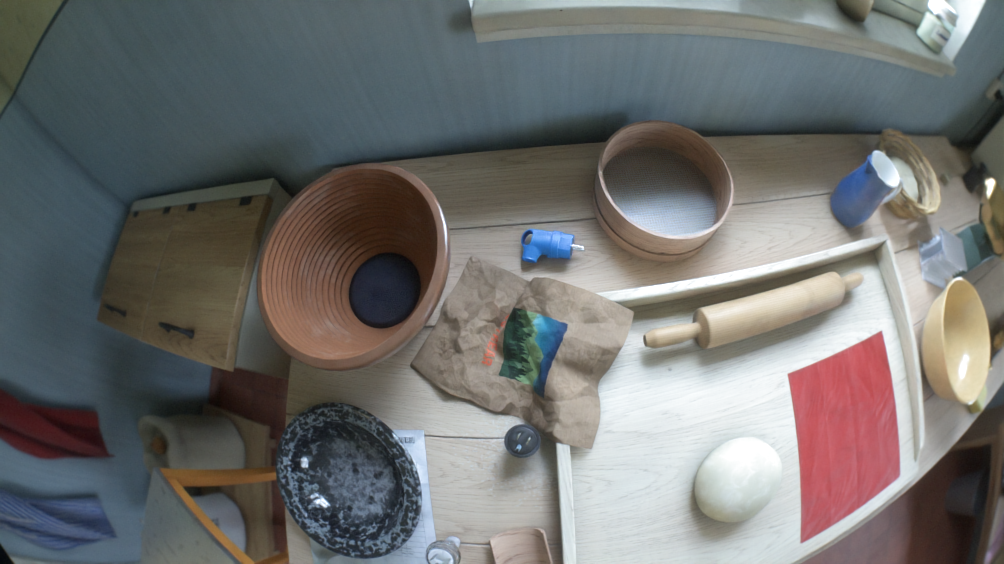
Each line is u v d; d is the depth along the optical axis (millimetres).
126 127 502
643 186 579
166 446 602
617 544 281
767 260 479
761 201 538
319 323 420
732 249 499
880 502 187
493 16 413
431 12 429
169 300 529
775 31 402
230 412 975
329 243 488
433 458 382
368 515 329
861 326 366
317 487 343
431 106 577
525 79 537
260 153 643
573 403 363
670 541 271
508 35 469
